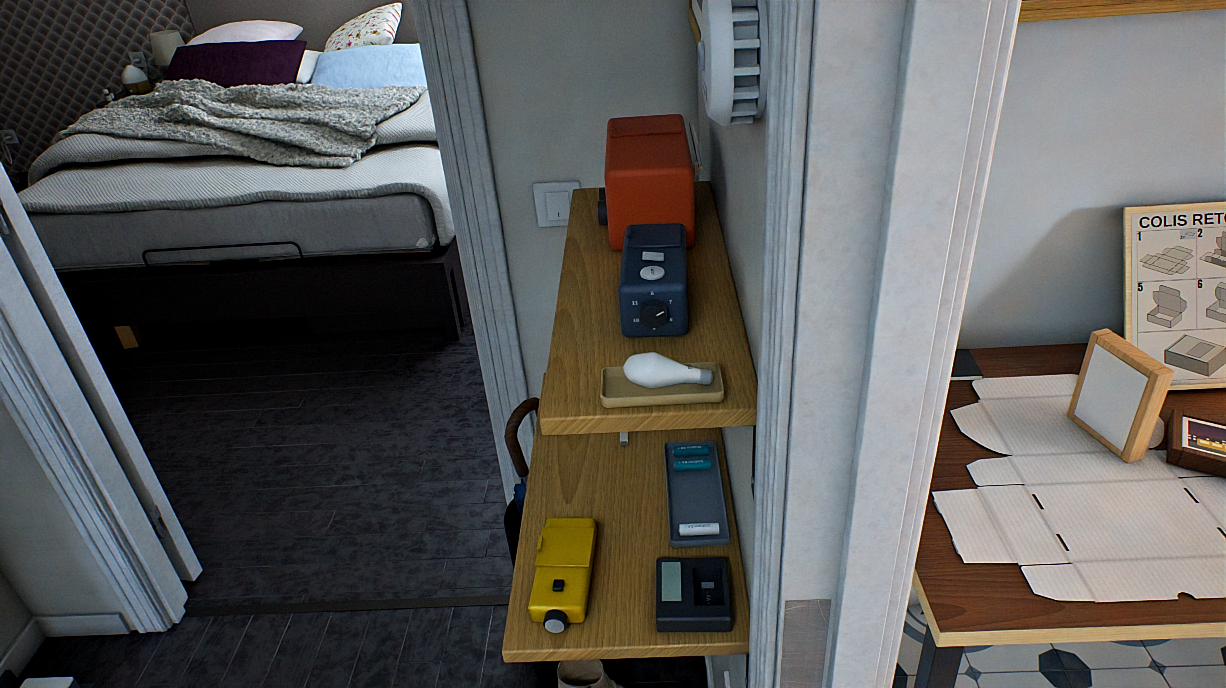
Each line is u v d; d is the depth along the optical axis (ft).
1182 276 4.573
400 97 11.172
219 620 6.813
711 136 3.610
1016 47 4.210
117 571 6.362
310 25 14.871
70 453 5.750
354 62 12.670
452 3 4.089
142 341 10.891
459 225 4.832
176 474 8.476
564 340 2.688
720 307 2.803
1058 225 4.748
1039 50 4.217
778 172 1.666
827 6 1.396
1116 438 4.171
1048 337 5.165
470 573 7.069
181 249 9.915
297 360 10.223
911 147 1.478
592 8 4.122
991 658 6.035
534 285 4.988
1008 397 4.661
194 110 10.875
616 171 3.035
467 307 11.095
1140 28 4.155
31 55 15.417
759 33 1.931
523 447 5.652
